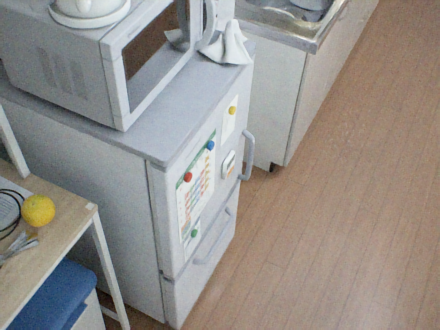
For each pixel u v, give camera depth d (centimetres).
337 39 226.2
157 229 135.8
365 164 248.3
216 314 197.0
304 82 193.9
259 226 223.4
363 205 232.5
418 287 207.1
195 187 135.2
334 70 257.9
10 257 115.4
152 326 193.1
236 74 129.3
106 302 198.6
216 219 172.2
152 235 138.4
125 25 95.3
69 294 148.8
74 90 107.3
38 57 104.7
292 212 228.7
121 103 103.4
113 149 115.1
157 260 150.8
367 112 271.8
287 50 186.8
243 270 209.4
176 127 115.0
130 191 125.8
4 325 108.8
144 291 173.6
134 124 115.1
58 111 117.0
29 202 116.3
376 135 261.1
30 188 128.0
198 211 147.2
